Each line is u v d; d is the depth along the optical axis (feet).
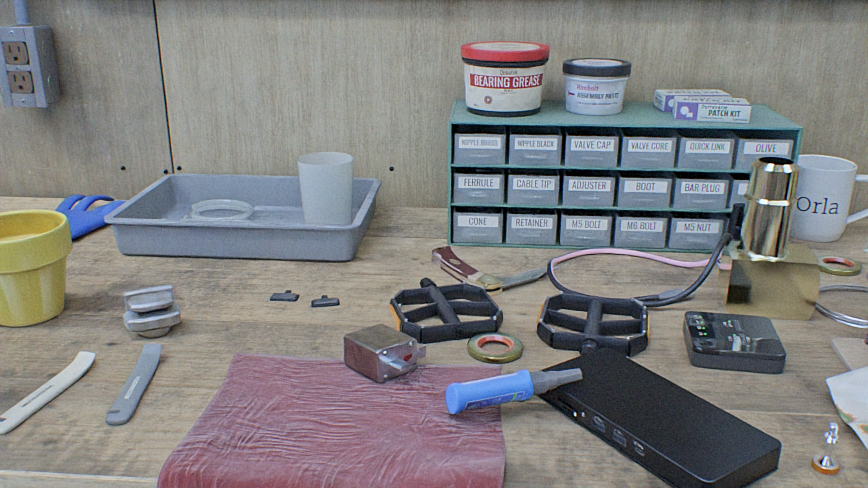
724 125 3.073
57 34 3.689
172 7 3.600
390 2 3.512
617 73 3.178
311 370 2.340
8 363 2.389
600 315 2.597
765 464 1.854
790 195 2.553
